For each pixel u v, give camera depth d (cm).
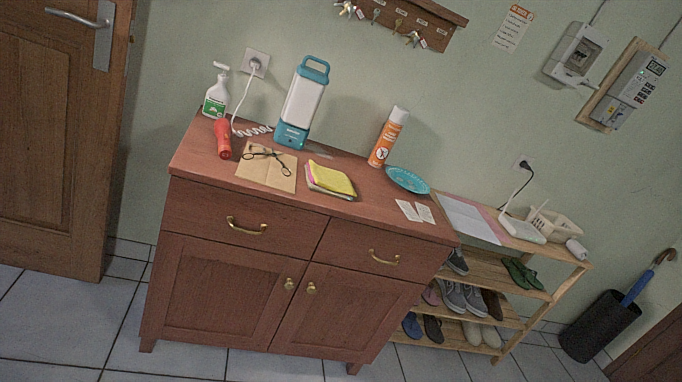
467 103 143.3
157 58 118.3
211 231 101.2
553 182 171.6
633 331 218.7
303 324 129.1
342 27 121.7
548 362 215.0
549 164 165.5
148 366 124.9
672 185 184.7
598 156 167.2
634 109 156.3
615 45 139.1
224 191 95.1
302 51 123.9
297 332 131.0
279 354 149.3
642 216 193.9
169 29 114.4
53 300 130.4
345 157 138.9
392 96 137.2
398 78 133.8
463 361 187.9
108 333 128.7
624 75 141.9
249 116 133.3
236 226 97.3
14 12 92.4
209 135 110.0
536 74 140.9
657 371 202.7
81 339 123.3
